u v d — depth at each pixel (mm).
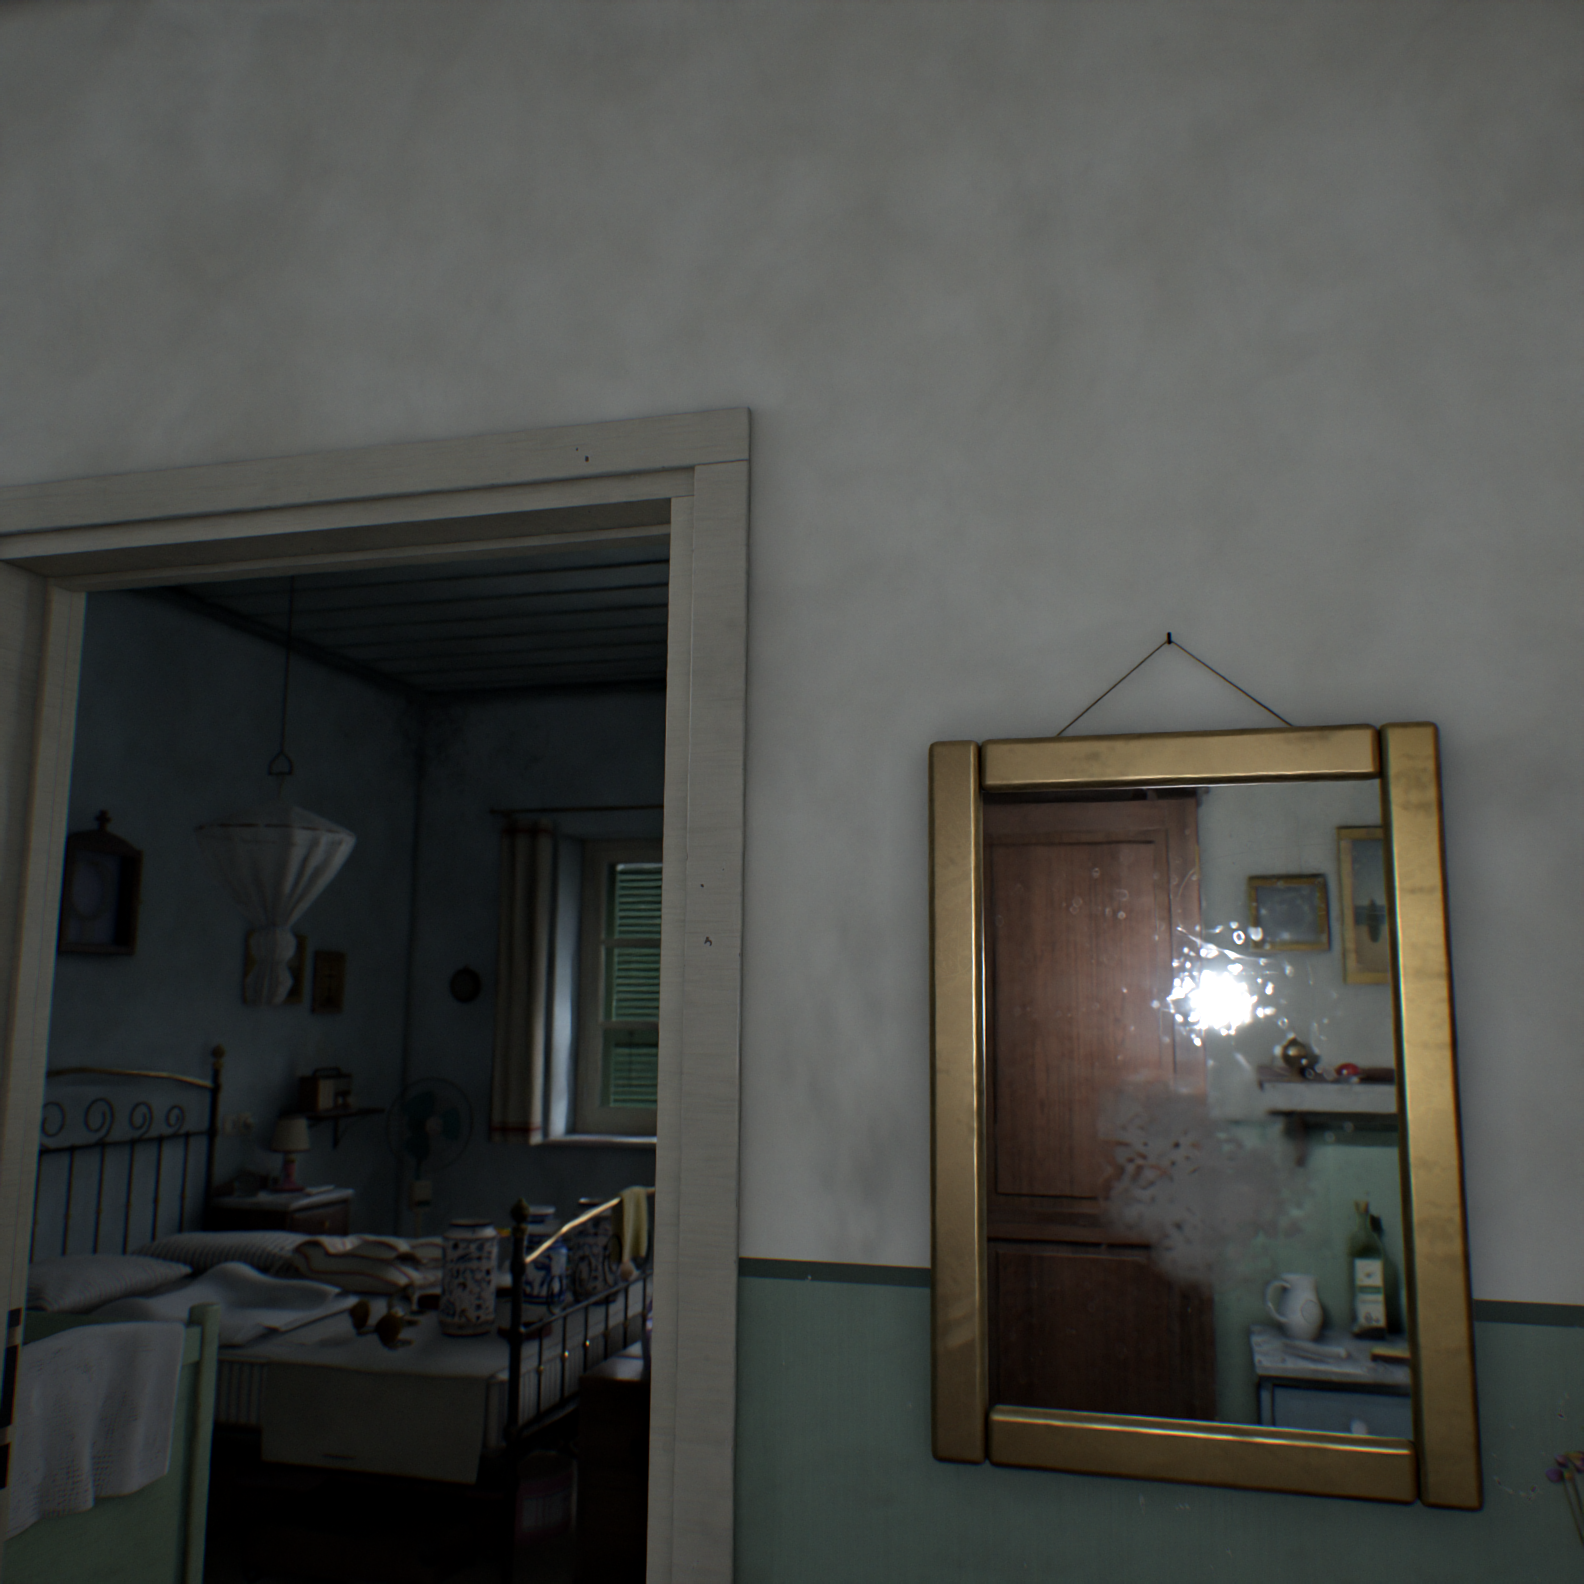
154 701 5164
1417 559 1435
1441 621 1421
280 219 1883
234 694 5595
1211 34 1575
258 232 1890
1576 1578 1272
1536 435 1422
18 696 1951
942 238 1625
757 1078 1540
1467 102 1489
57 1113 4667
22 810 1952
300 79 1908
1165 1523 1368
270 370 1851
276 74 1921
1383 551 1445
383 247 1832
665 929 1593
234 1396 3635
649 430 1676
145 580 1972
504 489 1731
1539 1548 1283
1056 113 1610
